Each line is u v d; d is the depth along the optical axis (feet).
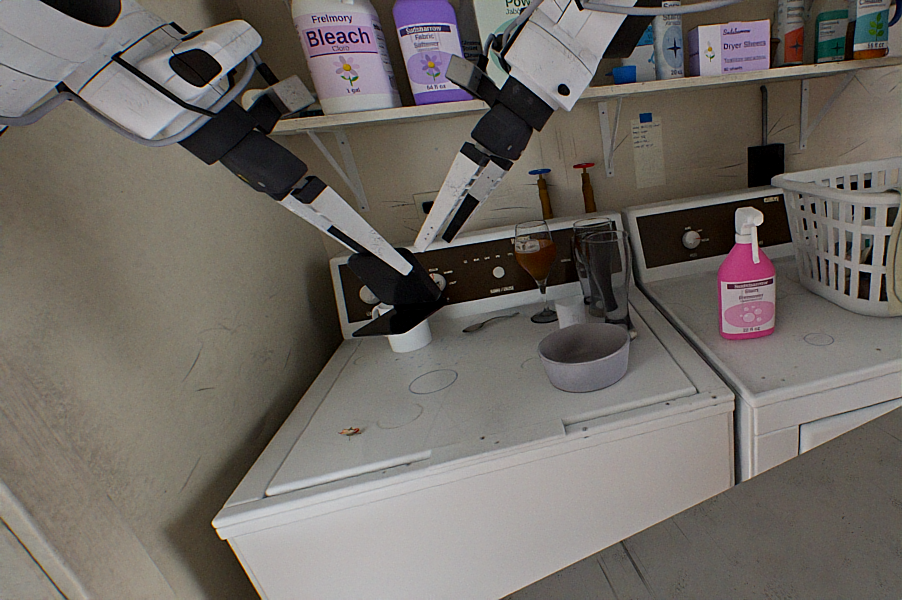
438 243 3.628
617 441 2.213
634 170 4.447
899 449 1.731
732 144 4.596
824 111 4.363
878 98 4.810
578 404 2.297
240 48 1.232
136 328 1.950
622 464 2.266
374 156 3.878
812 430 2.370
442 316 3.593
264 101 1.433
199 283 2.381
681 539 1.472
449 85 3.099
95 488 1.591
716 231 4.037
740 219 2.543
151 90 1.191
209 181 2.625
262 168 1.350
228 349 2.502
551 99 1.693
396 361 2.976
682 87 3.413
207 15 2.933
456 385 2.605
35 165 1.664
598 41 1.395
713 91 4.376
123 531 1.659
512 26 1.675
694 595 1.298
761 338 2.768
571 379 2.346
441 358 2.945
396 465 2.063
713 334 2.885
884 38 3.759
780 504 1.557
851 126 4.843
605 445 2.203
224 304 2.543
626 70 3.349
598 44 1.406
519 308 3.614
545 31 1.570
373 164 3.896
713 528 1.497
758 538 1.445
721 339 2.812
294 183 1.397
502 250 3.703
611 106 4.200
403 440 2.179
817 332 2.761
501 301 3.674
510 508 2.193
